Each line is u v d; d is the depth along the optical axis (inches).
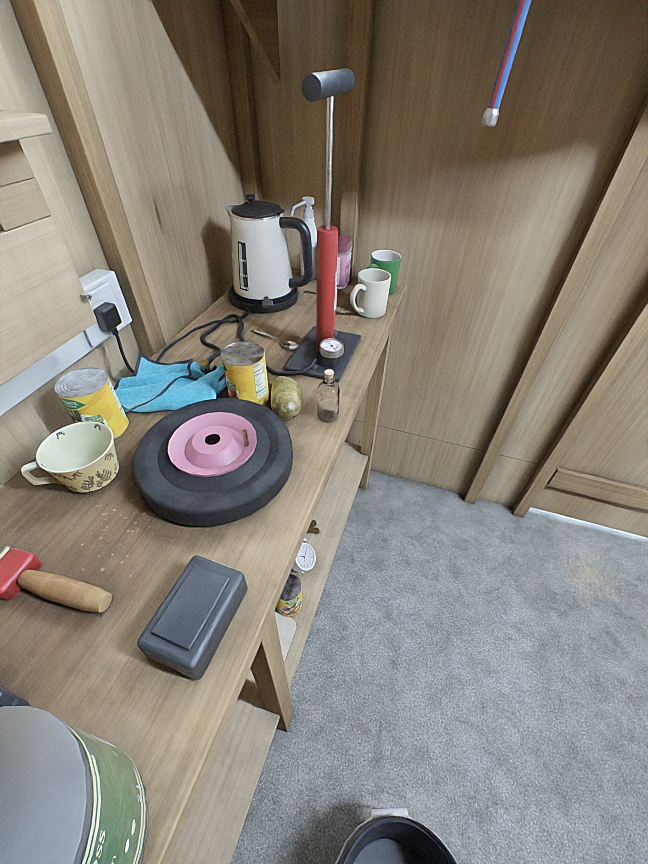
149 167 30.66
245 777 34.57
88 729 15.44
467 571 57.61
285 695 35.68
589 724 44.95
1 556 19.40
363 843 35.48
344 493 56.47
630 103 31.28
